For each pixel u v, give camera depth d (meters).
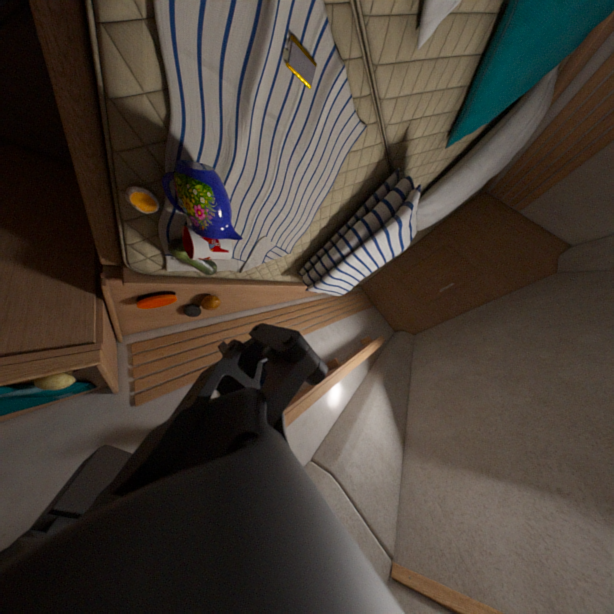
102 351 0.367
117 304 0.493
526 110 0.541
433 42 0.326
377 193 0.580
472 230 1.244
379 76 0.334
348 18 0.253
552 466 0.430
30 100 0.478
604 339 0.581
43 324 0.335
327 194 0.519
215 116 0.266
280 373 0.056
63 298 0.376
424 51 0.332
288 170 0.393
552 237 1.011
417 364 1.154
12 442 0.407
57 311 0.358
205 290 0.635
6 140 0.509
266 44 0.225
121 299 0.485
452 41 0.339
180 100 0.236
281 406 0.051
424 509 0.520
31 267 0.372
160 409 0.563
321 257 0.752
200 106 0.250
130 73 0.206
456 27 0.323
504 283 1.155
